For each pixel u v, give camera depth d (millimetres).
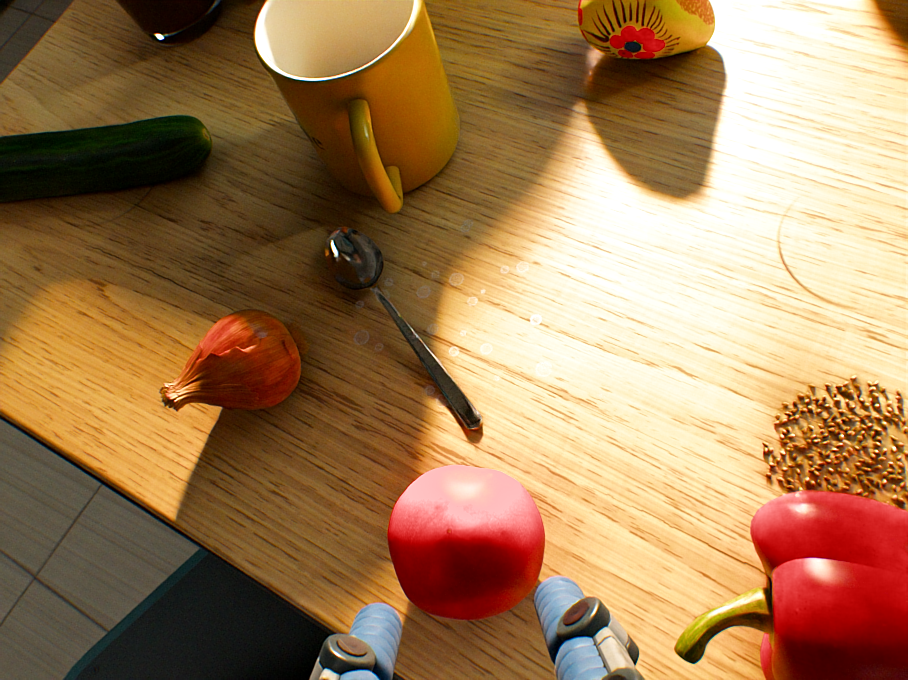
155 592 895
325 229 449
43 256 487
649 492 348
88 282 470
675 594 328
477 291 410
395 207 398
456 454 374
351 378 404
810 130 407
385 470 379
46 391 443
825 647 247
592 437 363
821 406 347
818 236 381
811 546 265
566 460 362
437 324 407
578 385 376
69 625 1180
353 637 223
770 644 294
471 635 339
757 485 339
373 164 369
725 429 352
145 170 469
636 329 381
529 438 370
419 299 415
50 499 1278
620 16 411
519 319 397
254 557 375
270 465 394
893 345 352
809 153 401
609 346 381
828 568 259
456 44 487
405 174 430
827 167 396
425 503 312
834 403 347
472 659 335
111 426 424
